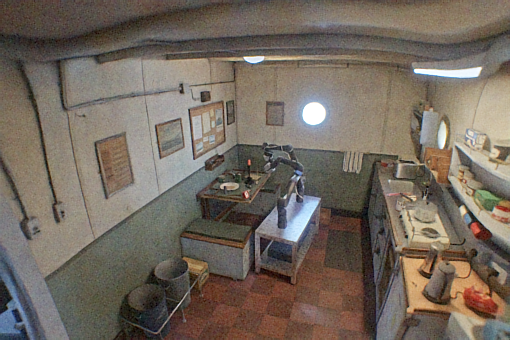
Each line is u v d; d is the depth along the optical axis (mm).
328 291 2694
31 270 1317
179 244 2916
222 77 3504
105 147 1838
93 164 1761
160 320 2084
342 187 3962
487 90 1682
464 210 1581
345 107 3570
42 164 1354
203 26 674
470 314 1313
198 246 2868
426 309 1315
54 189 1438
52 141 1410
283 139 3985
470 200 1523
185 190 2921
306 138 3874
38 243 1347
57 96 1392
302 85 3642
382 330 1830
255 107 3948
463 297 1351
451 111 2301
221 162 3534
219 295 2672
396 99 3336
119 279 2073
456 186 1738
